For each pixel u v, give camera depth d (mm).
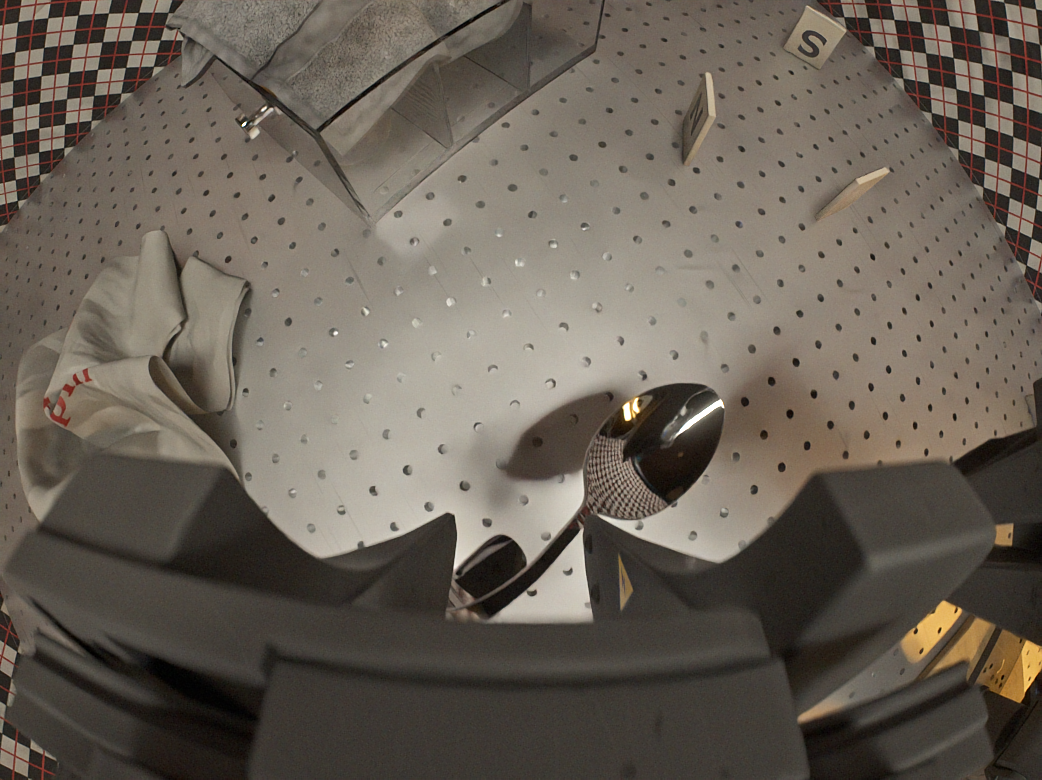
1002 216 294
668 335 289
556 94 318
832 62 333
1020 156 235
